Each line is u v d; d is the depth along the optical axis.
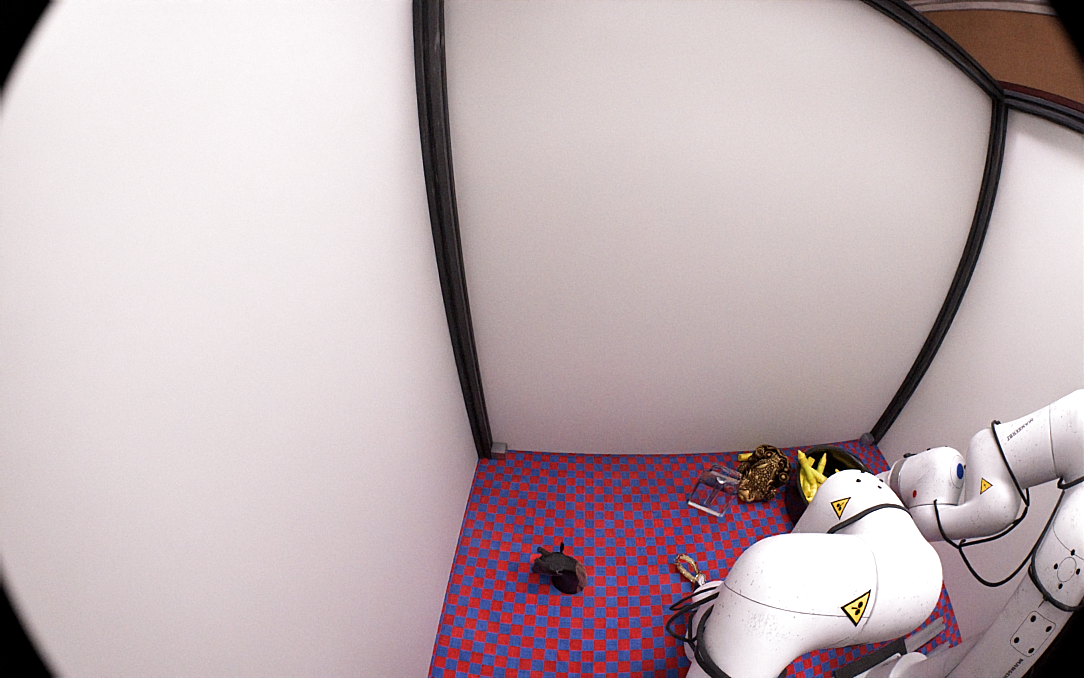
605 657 0.374
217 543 0.111
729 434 0.655
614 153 0.385
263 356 0.168
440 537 0.461
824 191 0.371
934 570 0.095
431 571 0.414
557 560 0.447
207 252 0.120
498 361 0.582
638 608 0.437
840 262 0.425
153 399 0.089
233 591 0.111
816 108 0.309
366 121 0.248
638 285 0.485
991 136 0.207
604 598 0.456
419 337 0.411
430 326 0.444
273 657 0.118
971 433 0.336
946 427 0.411
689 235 0.436
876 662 0.224
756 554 0.158
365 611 0.241
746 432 0.650
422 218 0.396
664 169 0.390
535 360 0.575
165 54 0.055
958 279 0.380
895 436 0.571
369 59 0.225
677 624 0.406
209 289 0.124
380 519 0.300
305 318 0.208
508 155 0.395
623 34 0.300
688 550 0.514
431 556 0.420
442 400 0.494
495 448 0.690
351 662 0.196
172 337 0.102
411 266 0.378
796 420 0.626
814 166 0.354
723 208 0.409
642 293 0.492
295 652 0.139
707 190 0.398
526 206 0.432
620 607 0.441
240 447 0.144
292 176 0.176
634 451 0.697
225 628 0.093
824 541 0.144
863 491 0.182
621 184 0.407
